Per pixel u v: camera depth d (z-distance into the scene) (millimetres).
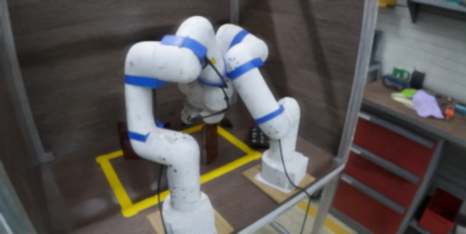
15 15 754
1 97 553
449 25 1264
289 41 1082
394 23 1552
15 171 508
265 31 1176
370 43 793
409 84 1404
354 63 872
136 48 558
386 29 1611
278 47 1141
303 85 1088
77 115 1029
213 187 892
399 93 1374
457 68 1294
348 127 935
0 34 677
